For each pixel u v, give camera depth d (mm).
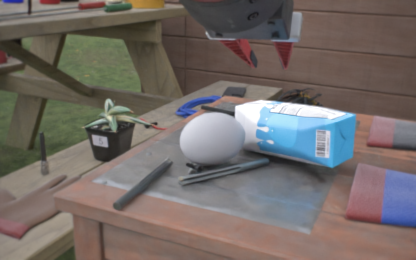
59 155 1133
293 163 558
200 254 432
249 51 473
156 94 1873
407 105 1767
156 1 1751
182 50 2136
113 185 487
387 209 435
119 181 497
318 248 384
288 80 1950
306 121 511
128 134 1102
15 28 1139
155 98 1834
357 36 1775
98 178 503
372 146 621
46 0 1811
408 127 674
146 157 564
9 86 2192
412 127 675
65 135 2549
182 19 2089
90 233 476
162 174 518
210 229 409
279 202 461
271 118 539
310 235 403
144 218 425
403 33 1700
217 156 512
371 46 1763
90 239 479
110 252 481
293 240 395
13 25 1133
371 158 581
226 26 312
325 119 498
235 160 562
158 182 495
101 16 1425
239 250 390
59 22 1270
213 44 2056
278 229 412
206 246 401
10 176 1010
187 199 462
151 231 425
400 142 618
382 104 1807
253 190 485
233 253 393
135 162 549
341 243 392
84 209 453
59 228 811
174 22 2112
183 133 522
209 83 2123
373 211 432
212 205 450
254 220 425
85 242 484
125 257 474
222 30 321
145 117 1450
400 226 423
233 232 405
